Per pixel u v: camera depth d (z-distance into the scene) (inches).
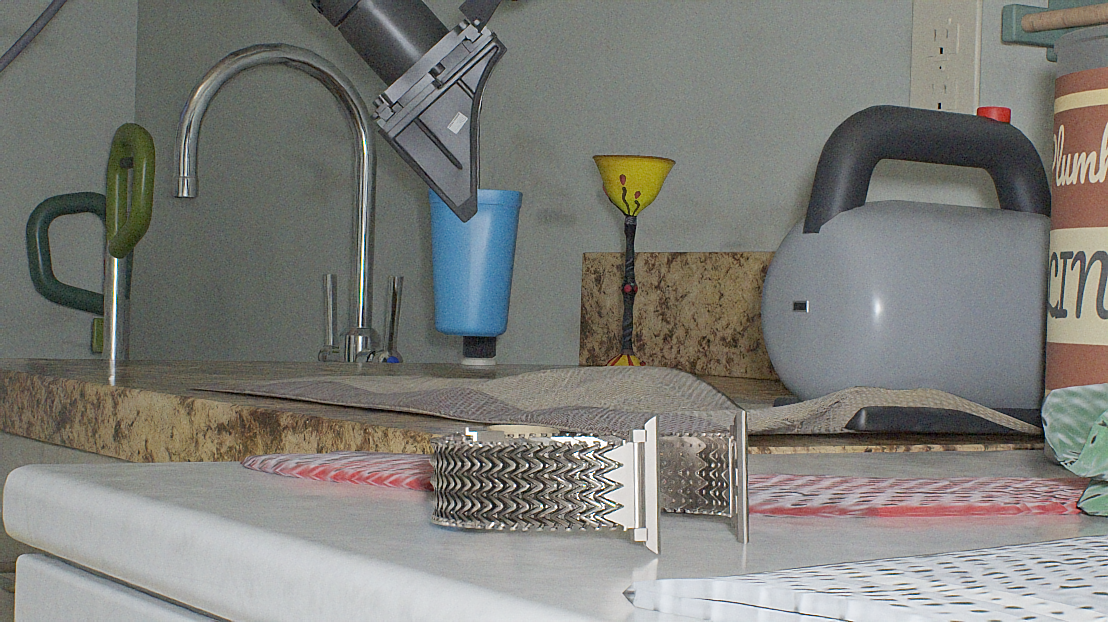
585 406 37.06
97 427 48.74
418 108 55.14
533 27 78.76
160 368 59.06
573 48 76.31
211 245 104.99
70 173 112.95
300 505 22.61
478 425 37.56
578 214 75.76
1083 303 31.20
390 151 88.53
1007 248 37.96
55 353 112.74
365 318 83.23
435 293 57.23
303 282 95.62
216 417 42.70
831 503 23.11
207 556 20.77
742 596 15.10
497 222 56.57
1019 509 23.91
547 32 77.89
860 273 36.64
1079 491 24.95
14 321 111.55
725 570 18.22
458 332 56.88
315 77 82.27
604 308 72.69
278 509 22.13
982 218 38.42
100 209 105.02
